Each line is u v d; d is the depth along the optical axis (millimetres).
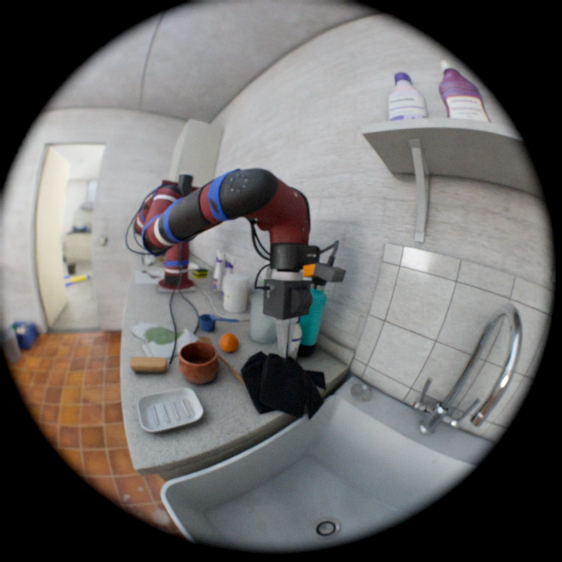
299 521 180
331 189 552
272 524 170
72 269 2585
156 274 1095
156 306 675
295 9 263
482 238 231
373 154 425
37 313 874
